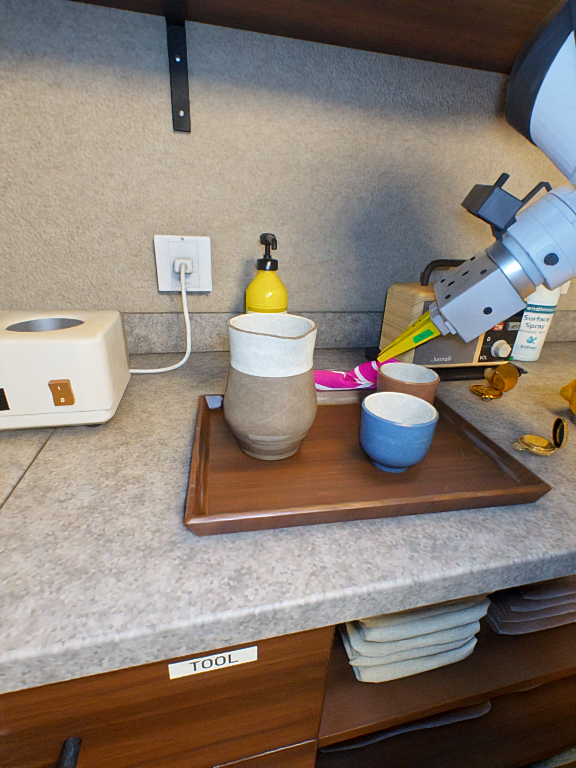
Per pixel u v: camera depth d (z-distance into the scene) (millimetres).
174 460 350
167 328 616
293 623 230
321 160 578
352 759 540
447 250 687
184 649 216
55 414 373
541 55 272
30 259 544
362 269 665
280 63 516
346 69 537
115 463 342
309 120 552
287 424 316
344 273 661
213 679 262
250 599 223
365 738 546
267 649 262
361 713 395
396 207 634
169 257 563
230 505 288
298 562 250
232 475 322
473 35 475
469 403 499
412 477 331
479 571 254
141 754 280
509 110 312
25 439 371
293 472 330
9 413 359
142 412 435
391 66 548
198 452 327
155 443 375
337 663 439
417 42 500
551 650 464
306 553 257
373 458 329
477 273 390
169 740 281
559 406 503
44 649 194
